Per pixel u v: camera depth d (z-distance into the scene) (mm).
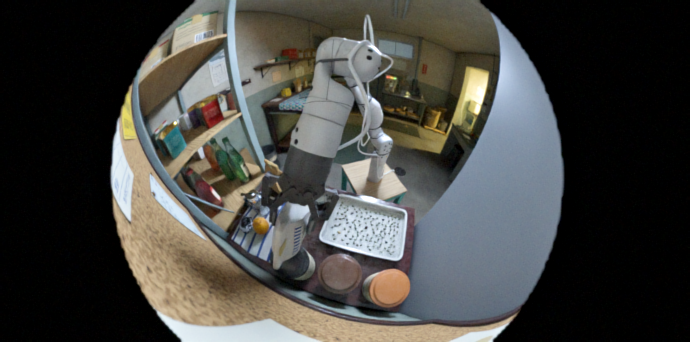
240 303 63
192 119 387
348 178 965
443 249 270
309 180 204
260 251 451
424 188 1761
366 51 144
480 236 153
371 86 3372
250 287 119
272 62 1202
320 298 344
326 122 181
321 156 196
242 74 1097
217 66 729
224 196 597
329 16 1348
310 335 61
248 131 517
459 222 243
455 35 748
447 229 288
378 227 532
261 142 1869
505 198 109
